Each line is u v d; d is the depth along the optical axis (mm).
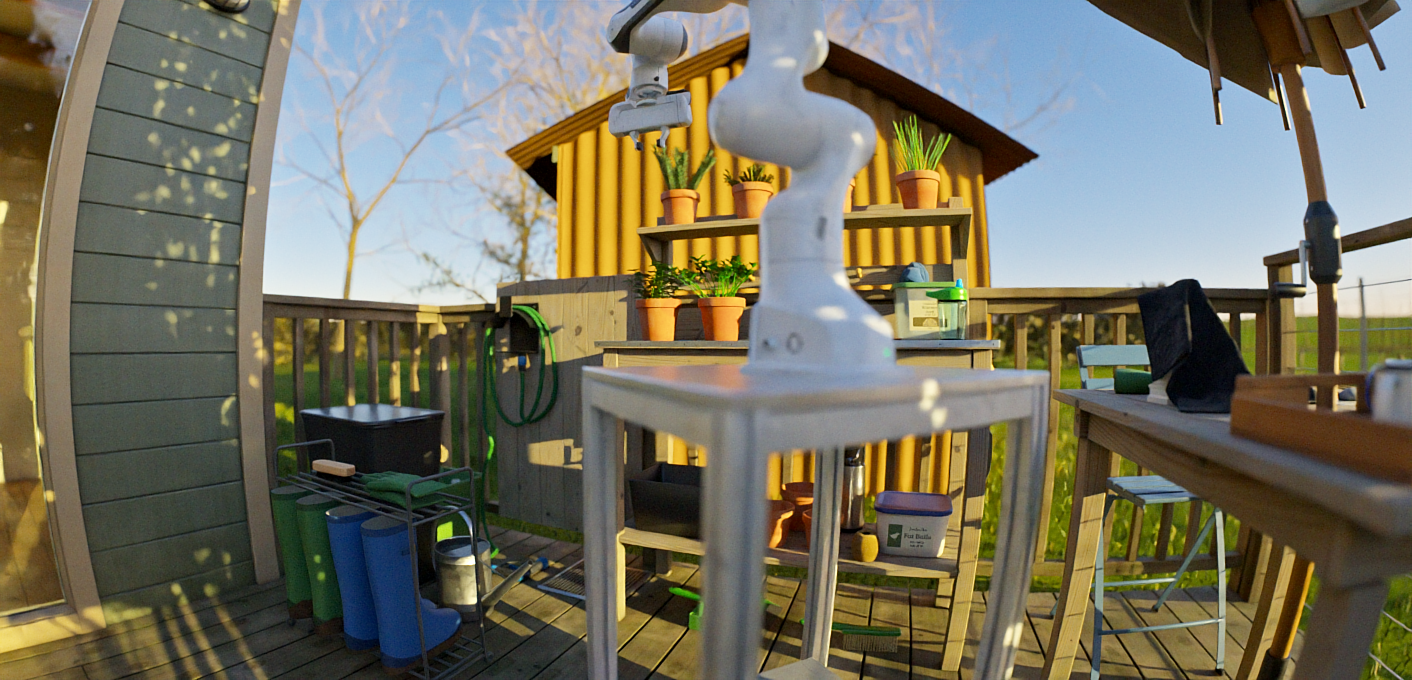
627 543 1513
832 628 1324
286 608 1398
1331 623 187
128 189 1171
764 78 650
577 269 3062
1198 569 1132
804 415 448
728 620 421
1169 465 552
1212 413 539
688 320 1850
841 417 463
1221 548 878
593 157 3088
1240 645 805
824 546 953
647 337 1537
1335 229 395
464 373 2378
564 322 2079
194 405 1390
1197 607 1059
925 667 1155
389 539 1072
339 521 1113
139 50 1127
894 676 1140
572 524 2061
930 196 1396
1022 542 571
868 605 1543
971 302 1504
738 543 424
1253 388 391
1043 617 1278
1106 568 1287
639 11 1012
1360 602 164
